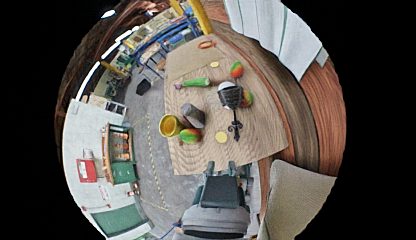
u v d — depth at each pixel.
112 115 1.733
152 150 1.620
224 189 0.058
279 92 0.233
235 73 0.338
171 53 0.671
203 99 0.424
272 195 0.119
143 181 1.614
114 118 1.800
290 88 0.159
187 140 0.334
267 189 0.490
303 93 0.107
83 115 0.663
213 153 0.359
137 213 1.219
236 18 0.096
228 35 0.361
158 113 1.734
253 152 0.300
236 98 0.219
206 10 0.256
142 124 1.909
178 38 1.072
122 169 1.310
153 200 1.414
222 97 0.245
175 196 1.249
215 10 0.193
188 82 0.420
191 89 0.463
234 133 0.313
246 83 0.358
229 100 0.226
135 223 0.842
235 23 0.119
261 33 0.075
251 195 0.843
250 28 0.094
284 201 0.061
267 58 0.201
